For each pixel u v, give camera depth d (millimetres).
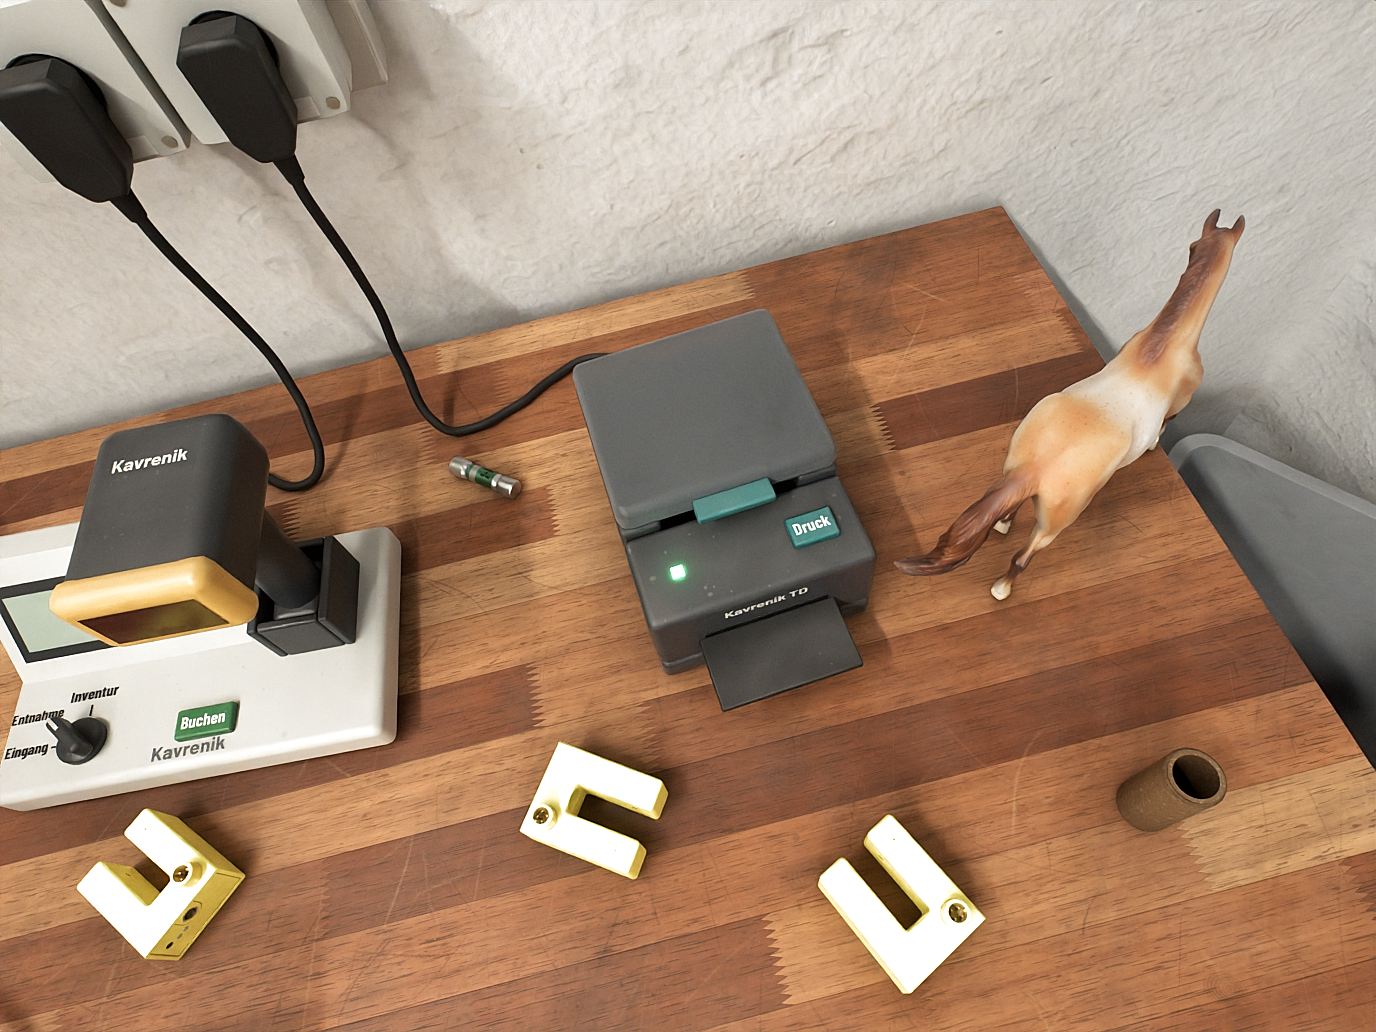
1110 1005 387
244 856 466
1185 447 874
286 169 441
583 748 476
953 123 638
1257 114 701
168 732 477
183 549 345
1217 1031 378
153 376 673
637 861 427
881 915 392
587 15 510
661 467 487
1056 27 590
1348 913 396
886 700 472
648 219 647
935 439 557
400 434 610
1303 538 881
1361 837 411
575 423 597
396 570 534
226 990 432
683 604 430
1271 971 387
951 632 488
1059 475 402
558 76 538
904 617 496
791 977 407
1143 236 800
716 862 438
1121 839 422
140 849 475
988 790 441
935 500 534
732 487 440
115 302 610
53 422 689
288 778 486
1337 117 724
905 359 594
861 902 395
